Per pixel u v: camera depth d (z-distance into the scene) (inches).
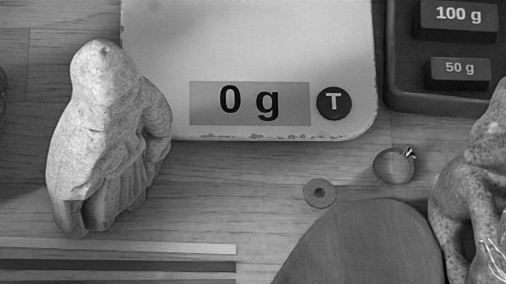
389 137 26.66
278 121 25.86
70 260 25.16
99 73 20.10
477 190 23.26
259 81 26.20
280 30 26.69
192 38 26.49
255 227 25.72
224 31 26.60
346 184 26.20
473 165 22.58
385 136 26.67
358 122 25.97
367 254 25.53
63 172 22.15
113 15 27.40
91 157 21.64
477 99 26.16
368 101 26.17
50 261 25.13
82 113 21.26
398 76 27.10
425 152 26.58
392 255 25.54
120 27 26.58
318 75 26.33
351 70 26.42
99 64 20.05
